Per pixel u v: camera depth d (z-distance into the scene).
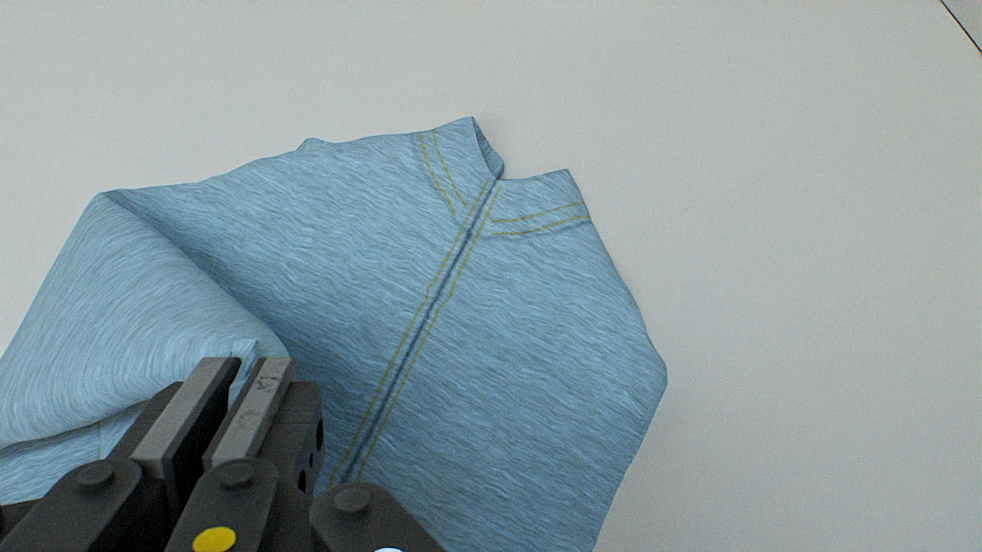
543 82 0.309
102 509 0.103
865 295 0.288
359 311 0.258
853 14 0.325
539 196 0.274
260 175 0.277
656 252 0.289
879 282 0.290
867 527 0.263
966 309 0.288
